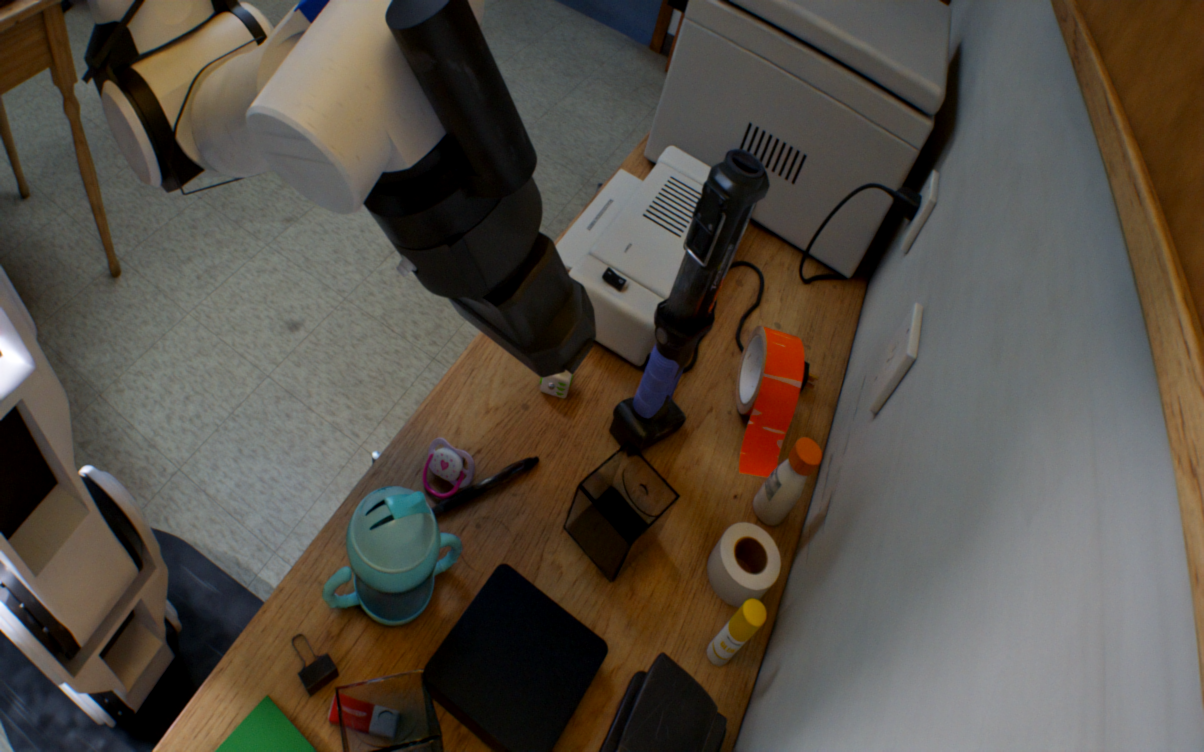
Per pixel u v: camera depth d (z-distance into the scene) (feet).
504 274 1.285
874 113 3.107
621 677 2.188
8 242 5.493
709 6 3.199
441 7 0.853
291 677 1.937
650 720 1.896
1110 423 0.938
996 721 0.896
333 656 2.007
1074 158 1.479
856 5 3.267
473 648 2.016
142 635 2.972
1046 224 1.516
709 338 3.184
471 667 1.981
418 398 5.655
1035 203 1.644
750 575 2.361
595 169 8.048
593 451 2.676
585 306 1.443
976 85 2.970
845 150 3.280
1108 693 0.694
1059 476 1.029
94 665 2.369
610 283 2.826
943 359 1.913
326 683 1.943
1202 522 0.571
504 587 2.152
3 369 1.827
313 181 1.004
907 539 1.588
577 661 2.067
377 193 1.145
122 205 6.084
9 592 2.003
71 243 5.674
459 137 1.014
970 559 1.222
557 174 7.823
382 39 0.947
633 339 2.844
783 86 3.253
